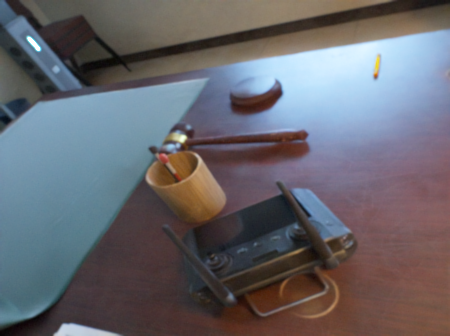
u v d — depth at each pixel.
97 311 0.511
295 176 0.581
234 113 0.785
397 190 0.497
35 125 1.109
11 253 0.673
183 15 2.896
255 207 0.504
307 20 2.640
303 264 0.406
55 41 2.668
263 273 0.404
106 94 1.108
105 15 3.104
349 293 0.414
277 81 0.797
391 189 0.502
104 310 0.508
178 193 0.523
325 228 0.412
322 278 0.417
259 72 0.889
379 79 0.703
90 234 0.640
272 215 0.472
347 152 0.583
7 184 0.882
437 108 0.591
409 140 0.559
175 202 0.540
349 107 0.669
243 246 0.438
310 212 0.448
